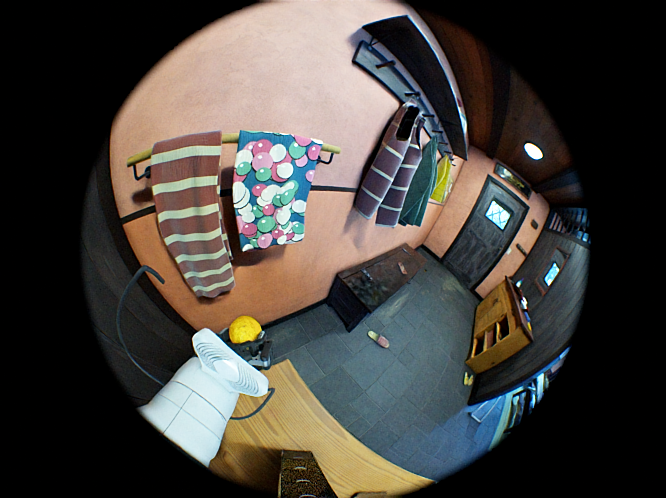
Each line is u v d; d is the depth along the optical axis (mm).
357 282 1071
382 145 522
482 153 1370
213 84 109
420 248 2929
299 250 714
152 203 177
